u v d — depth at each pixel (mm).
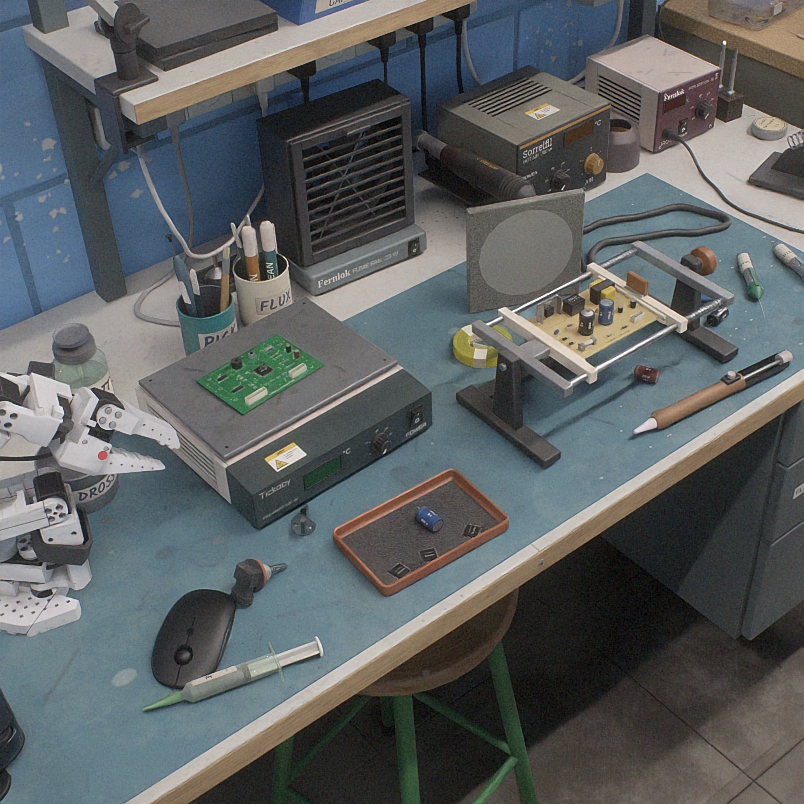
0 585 1163
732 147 1793
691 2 1990
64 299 1578
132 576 1206
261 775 1938
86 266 1575
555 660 2084
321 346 1359
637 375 1392
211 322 1410
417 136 1654
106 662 1128
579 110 1633
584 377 1260
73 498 1142
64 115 1396
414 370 1430
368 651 1128
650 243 1609
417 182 1753
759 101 1919
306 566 1207
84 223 1496
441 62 1781
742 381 1367
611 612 2158
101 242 1509
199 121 1573
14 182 1454
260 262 1511
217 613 1136
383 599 1172
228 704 1088
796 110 1871
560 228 1463
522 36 1855
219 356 1353
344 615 1159
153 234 1615
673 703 2009
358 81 1703
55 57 1309
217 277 1558
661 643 2102
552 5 1863
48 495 1096
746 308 1495
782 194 1691
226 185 1650
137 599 1184
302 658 1111
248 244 1439
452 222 1670
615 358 1280
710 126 1818
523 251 1470
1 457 1101
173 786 1030
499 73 1865
